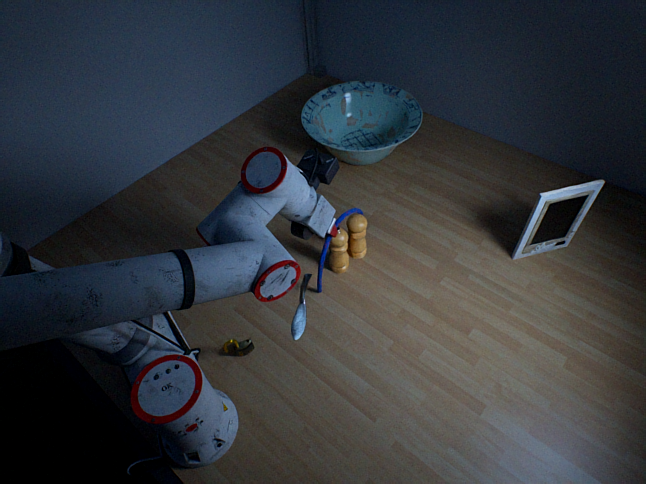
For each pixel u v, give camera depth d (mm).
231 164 1412
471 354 947
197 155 1452
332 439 848
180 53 1293
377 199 1274
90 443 1557
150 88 1271
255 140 1490
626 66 1063
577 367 917
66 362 986
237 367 955
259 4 1431
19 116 1042
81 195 1261
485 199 1252
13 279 446
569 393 882
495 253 1123
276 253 628
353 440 845
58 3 996
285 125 1539
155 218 1268
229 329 1017
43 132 1100
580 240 1137
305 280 1089
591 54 1096
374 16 1441
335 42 1620
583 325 979
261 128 1534
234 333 1010
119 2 1095
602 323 980
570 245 1128
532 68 1211
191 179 1374
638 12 983
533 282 1060
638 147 1158
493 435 838
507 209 1222
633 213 1189
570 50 1121
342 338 988
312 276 1105
